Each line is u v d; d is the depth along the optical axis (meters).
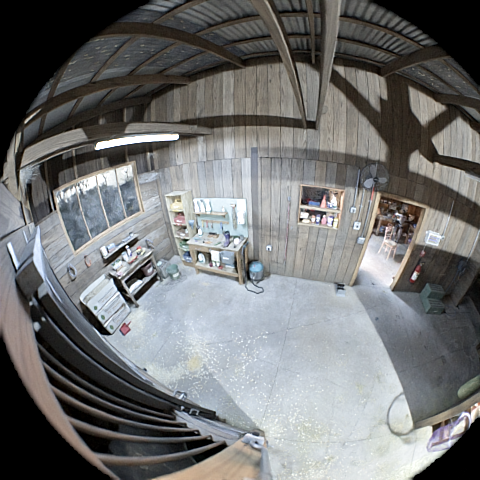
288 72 0.489
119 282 2.678
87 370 0.237
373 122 1.663
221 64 1.617
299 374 1.870
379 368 1.701
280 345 2.299
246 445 0.349
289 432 1.150
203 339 2.355
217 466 0.110
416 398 0.999
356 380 1.641
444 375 1.017
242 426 1.237
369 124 1.709
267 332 2.510
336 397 1.489
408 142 1.583
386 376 1.548
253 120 2.197
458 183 1.398
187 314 2.765
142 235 3.226
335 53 1.011
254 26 0.560
